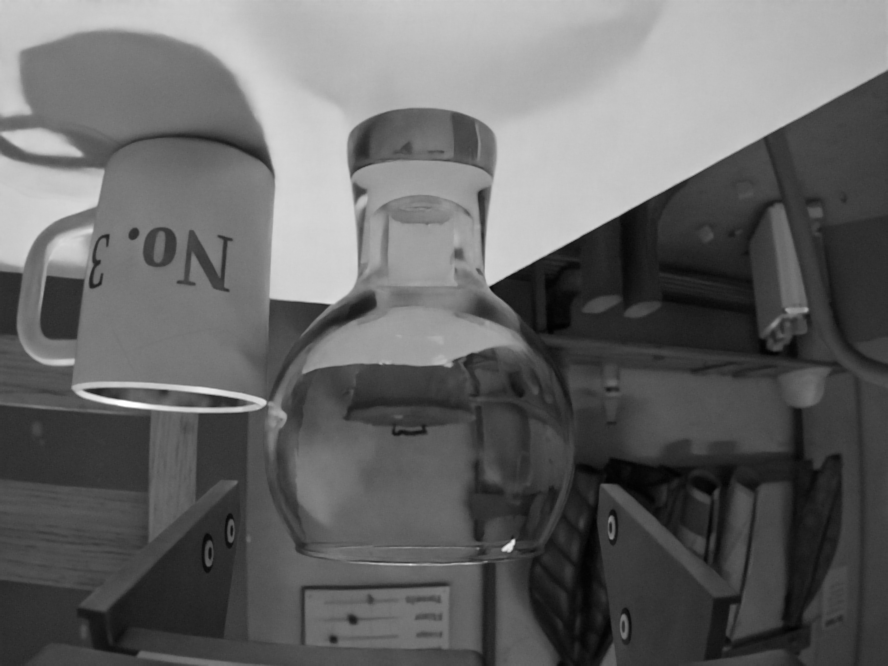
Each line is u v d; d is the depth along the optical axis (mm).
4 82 209
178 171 254
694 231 2400
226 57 211
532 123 258
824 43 191
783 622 2710
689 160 283
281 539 1993
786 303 2010
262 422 2047
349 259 417
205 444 1715
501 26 199
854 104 1478
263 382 272
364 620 2010
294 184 312
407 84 232
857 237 618
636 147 274
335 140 272
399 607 2066
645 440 2580
